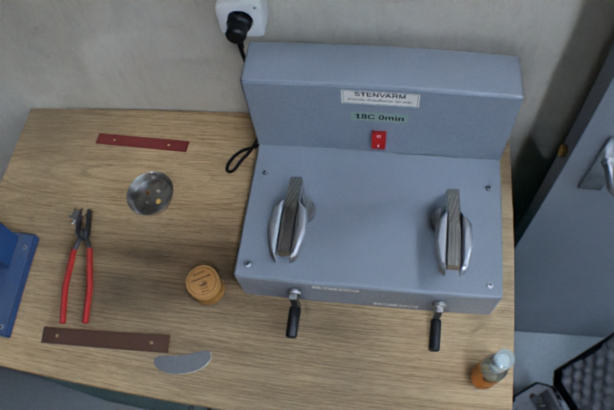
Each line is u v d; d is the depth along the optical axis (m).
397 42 0.853
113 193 1.037
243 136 1.059
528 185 1.178
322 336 0.876
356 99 0.788
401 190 0.873
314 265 0.834
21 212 1.043
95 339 0.910
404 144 0.874
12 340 0.926
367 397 0.826
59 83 1.070
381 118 0.820
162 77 1.017
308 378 0.849
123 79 1.036
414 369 0.837
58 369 0.895
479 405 0.800
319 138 0.894
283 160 0.920
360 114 0.819
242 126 1.070
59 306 0.946
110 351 0.901
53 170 1.078
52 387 1.750
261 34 0.821
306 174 0.904
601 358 1.348
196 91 1.045
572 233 1.017
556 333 1.636
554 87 0.881
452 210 0.738
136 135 1.090
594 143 0.753
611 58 0.631
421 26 0.813
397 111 0.799
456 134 0.828
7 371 1.788
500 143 0.830
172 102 1.087
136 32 0.909
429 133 0.836
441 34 0.821
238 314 0.907
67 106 1.145
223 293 0.916
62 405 1.719
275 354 0.872
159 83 1.035
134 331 0.912
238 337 0.890
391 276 0.814
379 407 0.817
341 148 0.911
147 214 0.981
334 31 0.852
